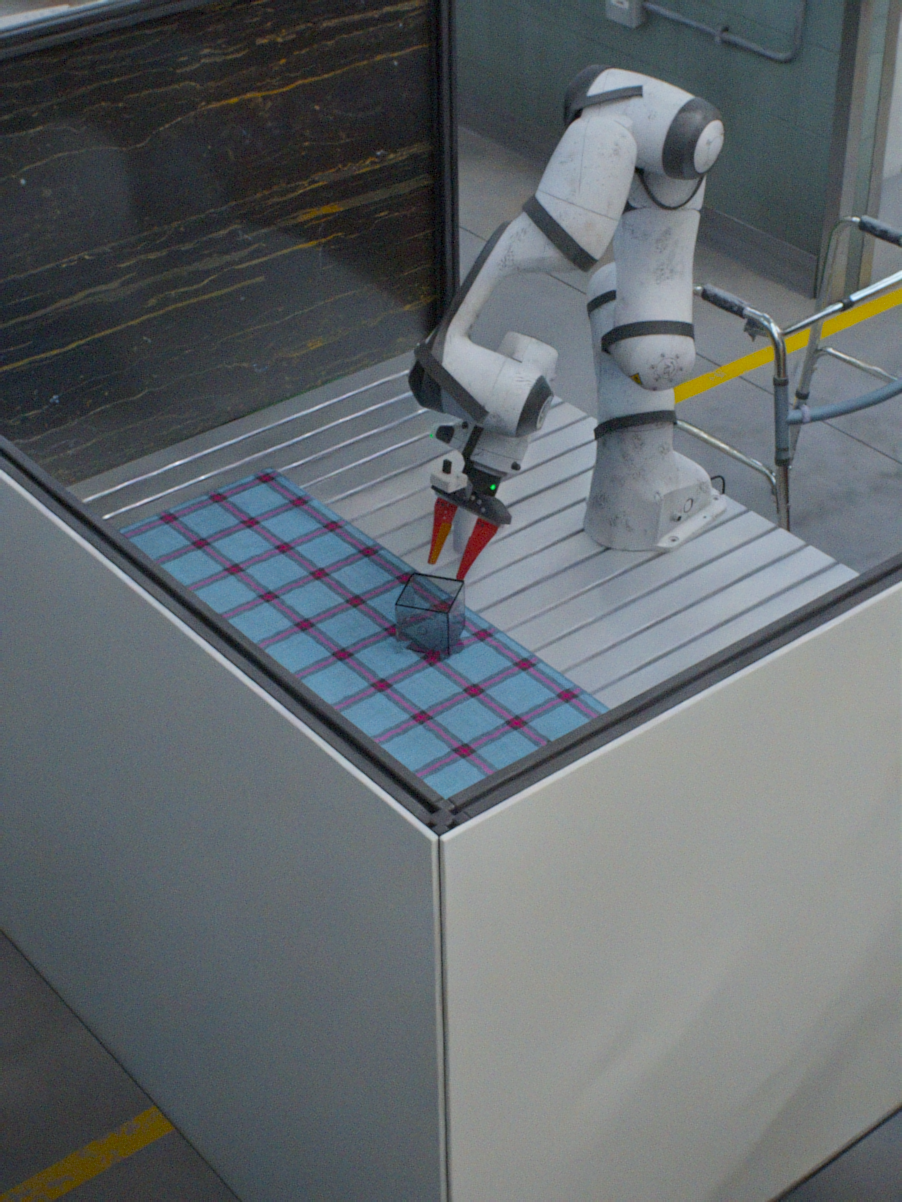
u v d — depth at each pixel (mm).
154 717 1774
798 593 2930
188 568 2991
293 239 3244
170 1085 2126
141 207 3032
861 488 4768
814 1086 2024
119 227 3023
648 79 2619
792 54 5222
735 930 1779
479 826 1469
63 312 3028
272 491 3157
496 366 2624
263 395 3352
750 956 1818
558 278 5641
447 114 3292
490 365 2623
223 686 1634
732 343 5335
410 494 3155
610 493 2992
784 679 1644
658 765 1583
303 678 2778
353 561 3002
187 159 3046
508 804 1481
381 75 3208
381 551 3022
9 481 1838
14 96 2815
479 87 6343
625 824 1591
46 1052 3396
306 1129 1864
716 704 1596
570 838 1551
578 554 3014
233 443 3283
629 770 1560
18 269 2945
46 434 3109
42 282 2981
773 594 2930
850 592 1695
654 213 2731
